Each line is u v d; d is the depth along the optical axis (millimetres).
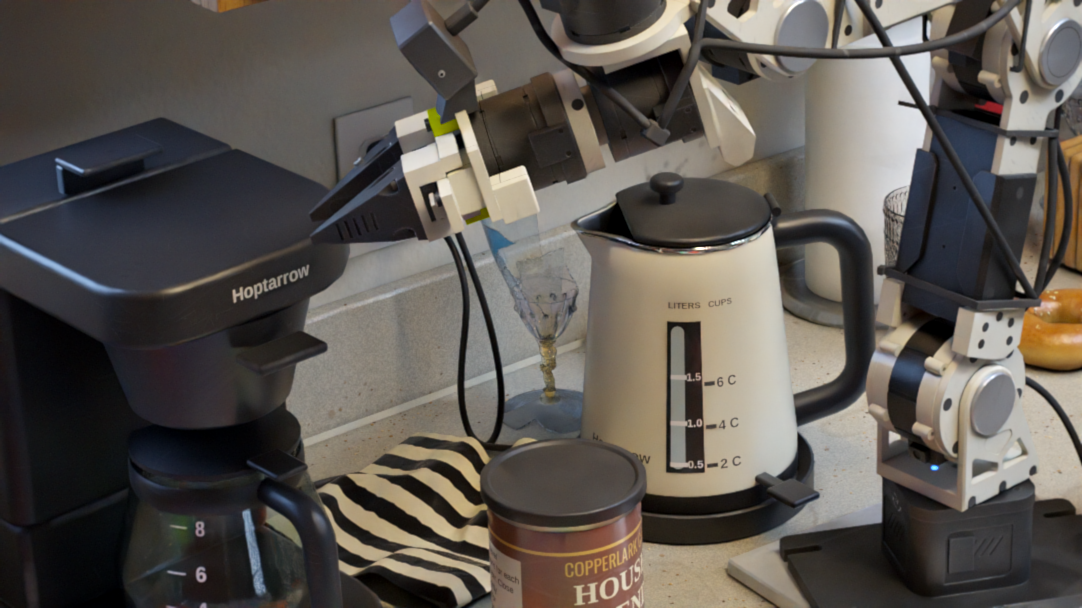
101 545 1739
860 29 1531
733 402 1856
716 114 1469
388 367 2070
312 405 2035
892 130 2145
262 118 1952
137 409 1619
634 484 1664
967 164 1672
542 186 1470
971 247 1670
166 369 1578
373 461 2011
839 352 2153
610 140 1453
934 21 1667
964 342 1676
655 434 1862
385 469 1966
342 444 2039
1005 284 1683
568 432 2042
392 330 2061
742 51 1435
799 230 1874
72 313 1551
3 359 1649
